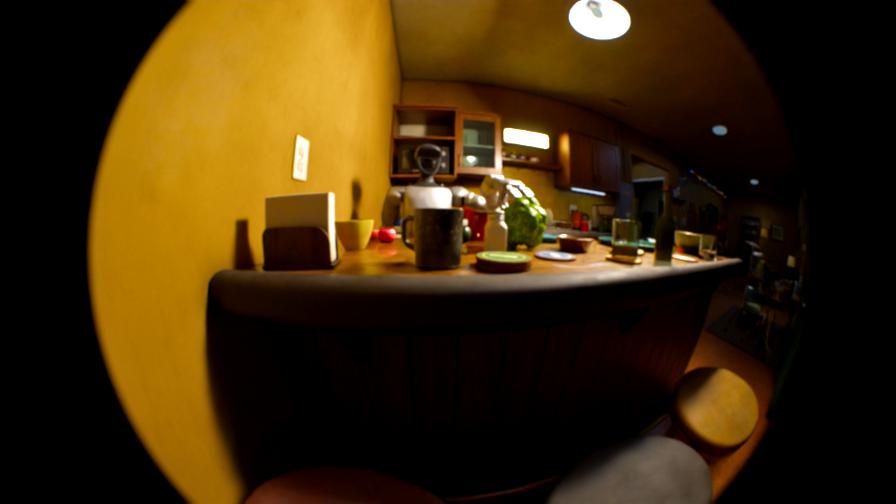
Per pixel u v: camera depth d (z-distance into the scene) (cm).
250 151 28.1
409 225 92.9
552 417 50.5
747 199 222.4
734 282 233.8
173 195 12.2
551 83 196.1
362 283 24.0
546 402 48.7
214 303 20.5
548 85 201.9
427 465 49.6
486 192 81.0
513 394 46.6
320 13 31.1
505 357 44.2
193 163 15.0
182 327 13.3
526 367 45.4
